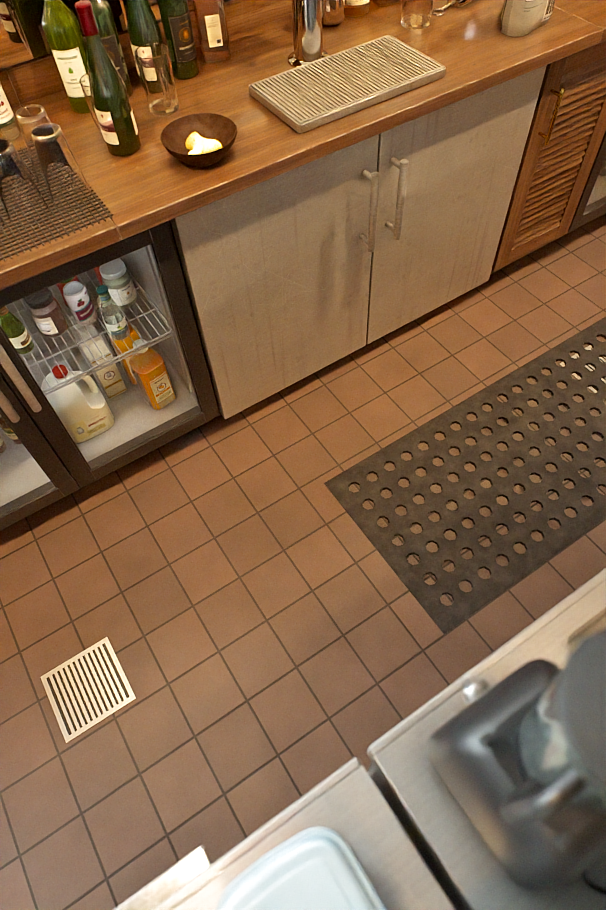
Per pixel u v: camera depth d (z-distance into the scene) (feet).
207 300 5.356
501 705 2.334
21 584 5.992
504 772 2.187
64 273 4.405
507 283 8.081
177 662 5.509
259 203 4.936
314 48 5.304
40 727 5.251
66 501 6.498
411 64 5.181
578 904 2.450
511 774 2.183
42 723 5.268
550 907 2.449
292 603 5.770
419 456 6.591
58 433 5.476
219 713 5.254
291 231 5.340
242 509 6.355
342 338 6.895
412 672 5.376
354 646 5.523
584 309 7.757
